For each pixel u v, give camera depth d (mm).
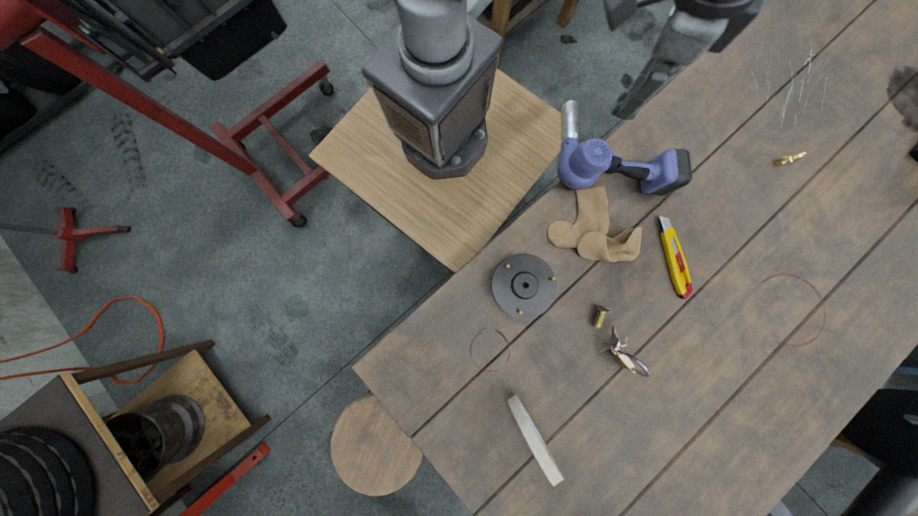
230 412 1129
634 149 485
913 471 496
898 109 492
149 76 653
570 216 470
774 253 460
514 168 550
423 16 257
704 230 465
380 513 1183
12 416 772
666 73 240
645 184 447
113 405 1238
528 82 1445
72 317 1299
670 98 497
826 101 495
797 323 444
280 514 1185
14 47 1332
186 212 1363
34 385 1093
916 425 519
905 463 507
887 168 478
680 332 444
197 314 1298
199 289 1313
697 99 497
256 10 737
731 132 488
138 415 1034
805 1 522
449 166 503
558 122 562
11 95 1337
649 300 451
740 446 421
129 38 581
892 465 519
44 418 771
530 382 435
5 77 1165
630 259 440
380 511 1184
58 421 769
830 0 522
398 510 1184
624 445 422
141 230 1353
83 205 1371
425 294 1309
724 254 460
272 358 1270
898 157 480
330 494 1194
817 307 449
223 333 1286
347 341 1278
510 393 433
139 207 1368
